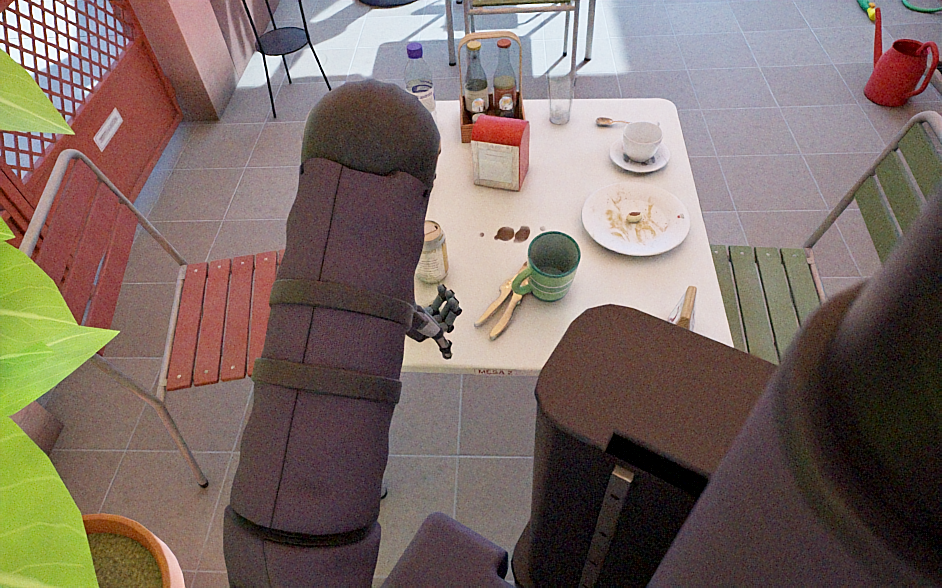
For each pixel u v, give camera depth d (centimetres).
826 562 7.7
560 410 33.2
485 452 173.9
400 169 40.0
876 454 6.8
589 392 33.7
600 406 33.2
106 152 231.5
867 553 6.9
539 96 285.0
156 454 180.4
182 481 174.4
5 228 81.6
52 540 47.6
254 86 307.9
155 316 214.7
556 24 327.2
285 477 35.5
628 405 33.1
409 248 40.3
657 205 124.2
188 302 157.4
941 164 117.9
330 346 36.9
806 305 143.7
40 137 199.0
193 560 160.0
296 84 306.3
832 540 7.4
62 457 181.9
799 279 148.8
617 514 35.2
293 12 357.3
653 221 121.7
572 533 42.7
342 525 35.8
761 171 241.7
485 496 165.8
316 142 39.9
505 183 130.5
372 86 40.5
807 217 224.0
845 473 7.2
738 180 239.2
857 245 213.8
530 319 109.6
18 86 61.1
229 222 243.6
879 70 258.4
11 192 184.9
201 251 234.1
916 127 126.1
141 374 199.2
